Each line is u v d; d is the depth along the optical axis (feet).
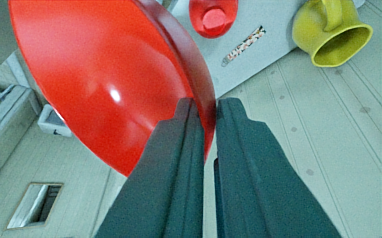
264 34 1.243
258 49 1.375
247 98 1.708
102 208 6.833
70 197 6.919
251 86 1.717
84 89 0.351
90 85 0.357
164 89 0.355
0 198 5.660
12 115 5.276
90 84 0.356
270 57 1.456
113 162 0.367
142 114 0.420
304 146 1.096
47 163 6.851
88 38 0.286
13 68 4.888
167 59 0.297
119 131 0.409
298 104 1.226
